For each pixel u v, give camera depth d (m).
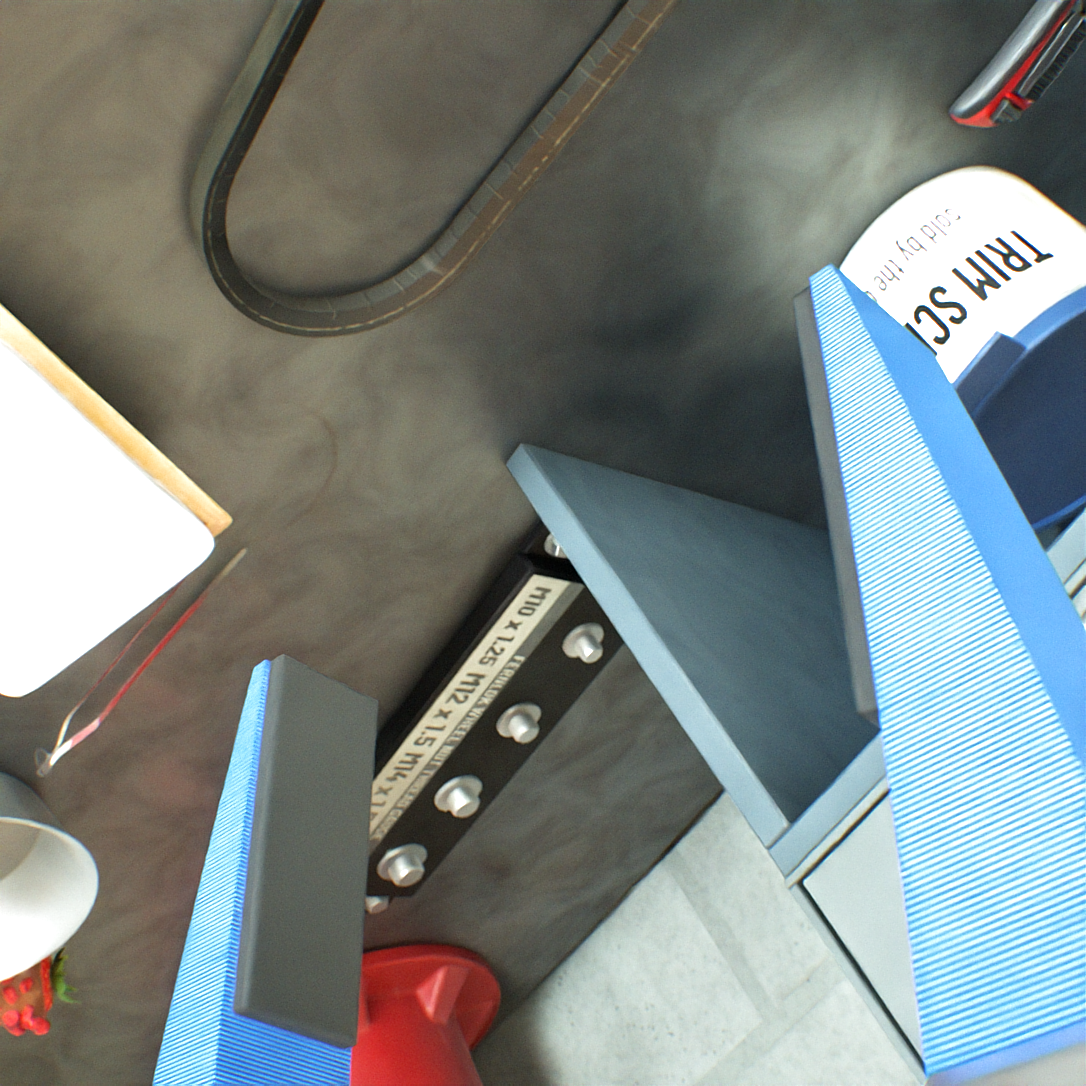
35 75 0.390
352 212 0.472
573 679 0.686
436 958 0.823
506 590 0.626
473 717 0.670
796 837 0.468
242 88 0.417
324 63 0.430
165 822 0.645
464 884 0.801
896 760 0.075
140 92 0.409
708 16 0.481
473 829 0.766
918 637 0.077
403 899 0.783
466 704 0.661
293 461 0.535
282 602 0.583
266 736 0.125
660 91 0.494
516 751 0.706
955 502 0.080
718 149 0.524
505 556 0.626
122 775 0.610
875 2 0.508
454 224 0.489
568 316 0.548
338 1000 0.116
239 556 0.552
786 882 0.466
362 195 0.469
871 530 0.083
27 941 0.606
